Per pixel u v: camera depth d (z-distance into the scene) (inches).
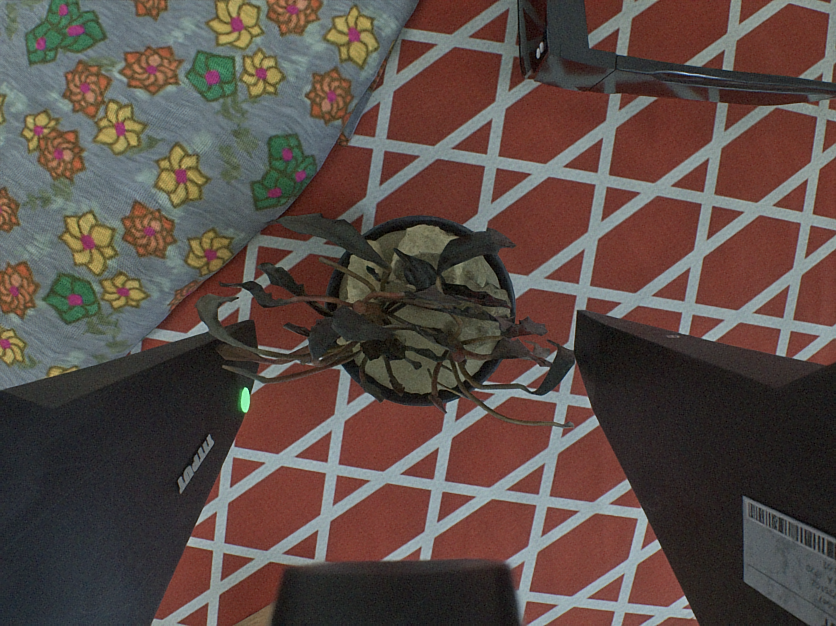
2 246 6.01
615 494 7.53
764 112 7.00
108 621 2.54
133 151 5.91
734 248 7.18
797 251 7.16
